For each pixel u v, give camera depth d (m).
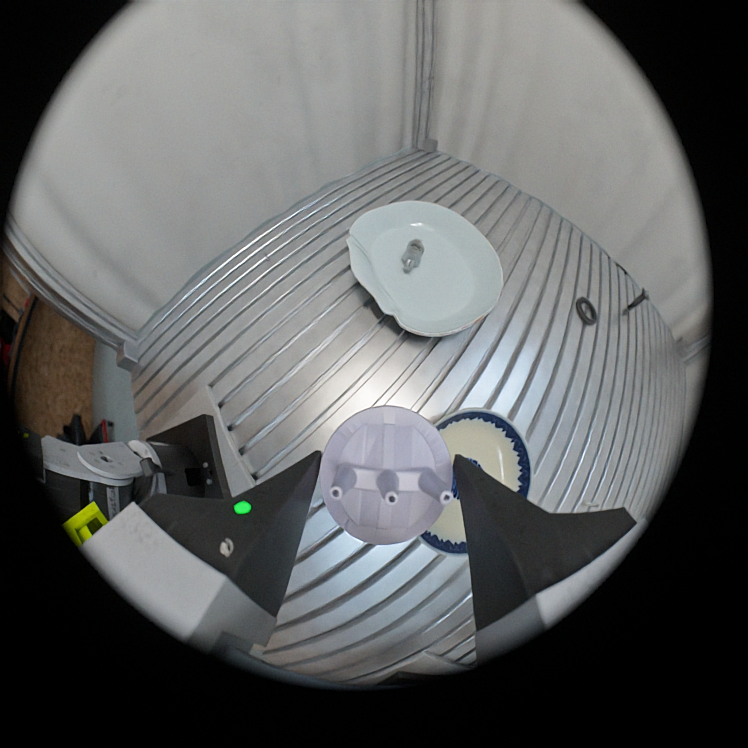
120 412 0.857
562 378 0.200
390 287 0.298
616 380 0.170
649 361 0.154
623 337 0.198
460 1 0.187
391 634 0.070
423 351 0.262
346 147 0.446
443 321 0.259
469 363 0.235
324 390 0.237
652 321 0.187
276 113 0.297
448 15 0.236
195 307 0.325
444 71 0.371
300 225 0.407
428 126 0.525
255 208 0.398
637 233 0.200
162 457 0.129
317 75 0.290
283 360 0.261
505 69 0.260
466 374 0.228
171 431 0.189
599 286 0.270
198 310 0.321
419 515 0.057
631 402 0.143
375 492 0.062
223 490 0.159
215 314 0.313
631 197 0.186
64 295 0.133
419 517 0.057
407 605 0.095
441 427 0.181
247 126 0.276
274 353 0.269
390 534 0.055
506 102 0.320
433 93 0.446
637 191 0.164
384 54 0.323
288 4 0.154
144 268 0.272
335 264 0.340
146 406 0.229
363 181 0.480
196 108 0.201
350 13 0.212
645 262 0.204
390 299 0.269
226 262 0.378
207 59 0.159
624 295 0.238
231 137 0.275
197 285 0.354
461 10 0.207
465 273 0.299
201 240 0.347
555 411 0.181
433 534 0.129
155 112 0.157
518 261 0.310
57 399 0.489
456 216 0.325
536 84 0.234
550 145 0.302
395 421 0.079
